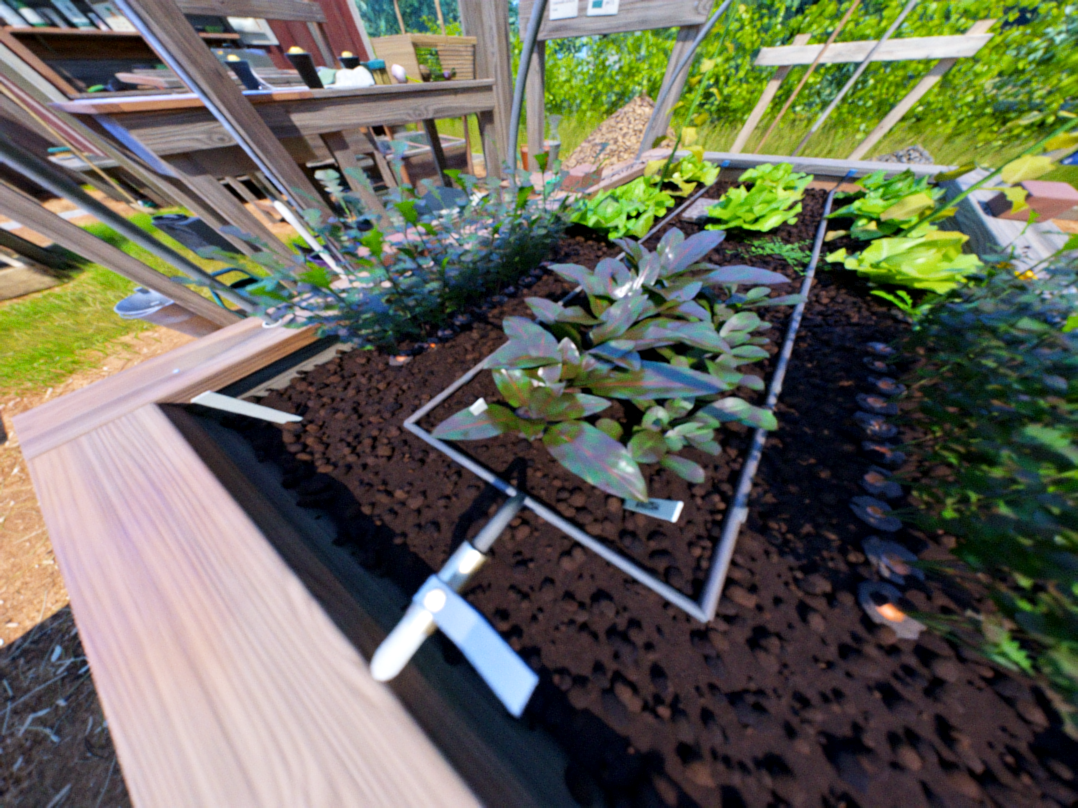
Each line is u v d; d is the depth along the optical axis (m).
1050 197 0.558
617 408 0.407
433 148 1.604
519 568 0.269
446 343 0.503
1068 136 0.463
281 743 0.156
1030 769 0.188
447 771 0.149
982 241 0.577
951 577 0.252
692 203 0.995
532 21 0.395
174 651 0.184
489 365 0.315
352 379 0.462
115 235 2.160
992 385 0.244
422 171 2.459
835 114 2.778
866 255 0.575
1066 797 0.179
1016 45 2.560
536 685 0.226
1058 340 0.248
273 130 0.812
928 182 0.903
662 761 0.199
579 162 2.399
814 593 0.253
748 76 3.062
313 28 2.645
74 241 0.726
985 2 2.361
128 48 2.019
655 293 0.470
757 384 0.343
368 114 0.958
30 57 1.786
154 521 0.240
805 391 0.414
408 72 1.041
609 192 0.865
